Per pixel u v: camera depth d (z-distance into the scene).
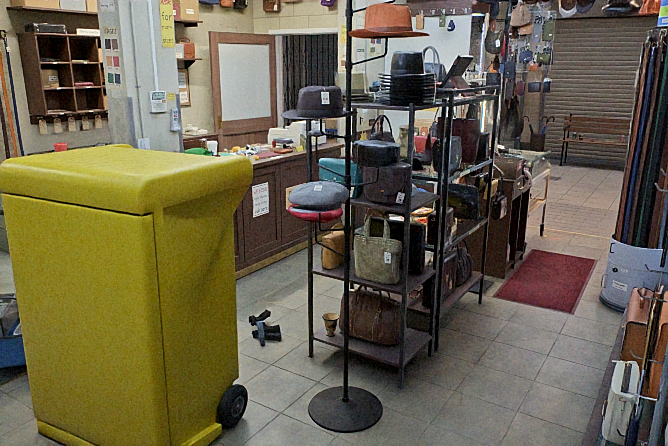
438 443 2.560
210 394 2.519
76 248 2.167
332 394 2.895
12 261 2.385
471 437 2.602
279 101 7.364
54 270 2.263
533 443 2.562
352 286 3.612
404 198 2.783
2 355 3.008
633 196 3.792
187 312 2.275
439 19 5.362
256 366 3.201
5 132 4.739
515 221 4.631
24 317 2.440
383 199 2.822
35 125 4.997
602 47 9.309
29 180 2.204
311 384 3.025
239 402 2.689
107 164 2.198
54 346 2.386
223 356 2.571
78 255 2.171
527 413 2.782
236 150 5.004
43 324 2.386
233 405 2.646
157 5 3.373
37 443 2.549
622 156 9.523
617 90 9.333
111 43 3.257
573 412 2.791
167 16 3.442
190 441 2.410
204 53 6.549
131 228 1.998
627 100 9.287
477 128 3.460
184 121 6.451
